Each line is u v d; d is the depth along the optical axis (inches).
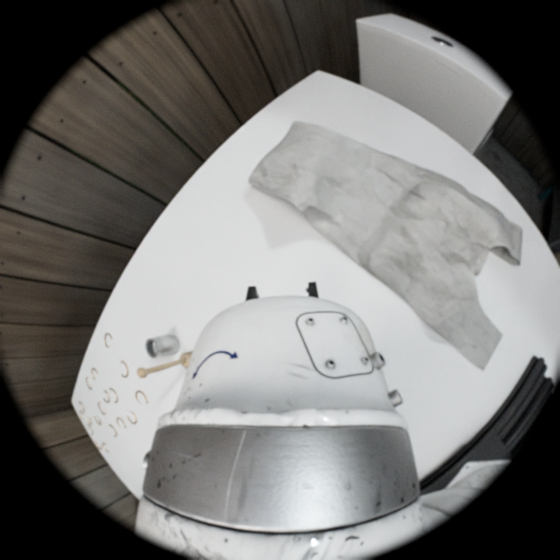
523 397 5.21
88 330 19.97
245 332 2.73
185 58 10.17
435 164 9.36
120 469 12.65
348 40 17.84
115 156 12.42
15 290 8.98
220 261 11.75
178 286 12.30
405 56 9.63
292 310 2.96
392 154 10.08
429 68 8.97
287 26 12.26
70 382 19.88
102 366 13.81
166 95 11.92
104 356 13.79
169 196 20.00
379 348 9.23
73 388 20.86
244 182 12.04
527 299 6.92
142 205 18.08
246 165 12.19
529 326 6.64
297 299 3.21
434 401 8.02
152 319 12.59
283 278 10.77
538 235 6.83
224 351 2.55
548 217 24.14
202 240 12.23
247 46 12.58
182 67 10.73
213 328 3.08
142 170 15.48
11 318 9.00
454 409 7.57
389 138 10.20
